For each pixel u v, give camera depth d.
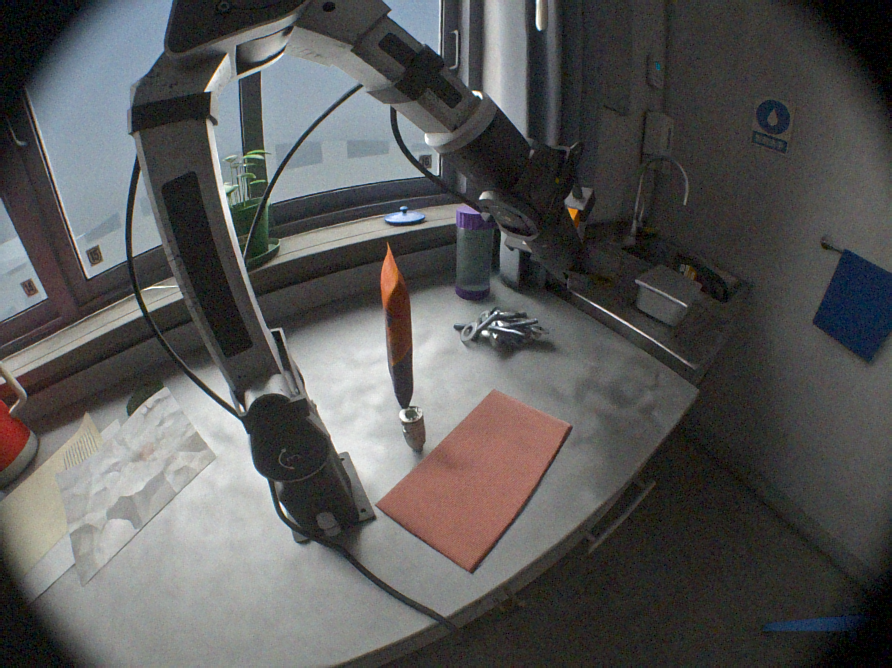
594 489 0.310
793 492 0.771
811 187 0.522
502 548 0.263
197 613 0.161
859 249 0.432
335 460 0.271
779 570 0.626
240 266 0.152
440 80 0.152
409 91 0.147
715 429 1.173
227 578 0.202
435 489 0.315
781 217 0.673
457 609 0.213
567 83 0.447
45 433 0.257
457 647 0.682
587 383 0.449
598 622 0.707
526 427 0.383
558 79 0.414
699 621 0.599
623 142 0.880
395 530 0.277
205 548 0.221
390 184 0.740
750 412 0.987
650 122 0.857
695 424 1.277
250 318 0.163
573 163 0.240
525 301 0.639
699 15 0.525
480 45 0.580
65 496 0.191
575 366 0.480
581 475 0.326
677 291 0.579
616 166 0.923
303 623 0.186
